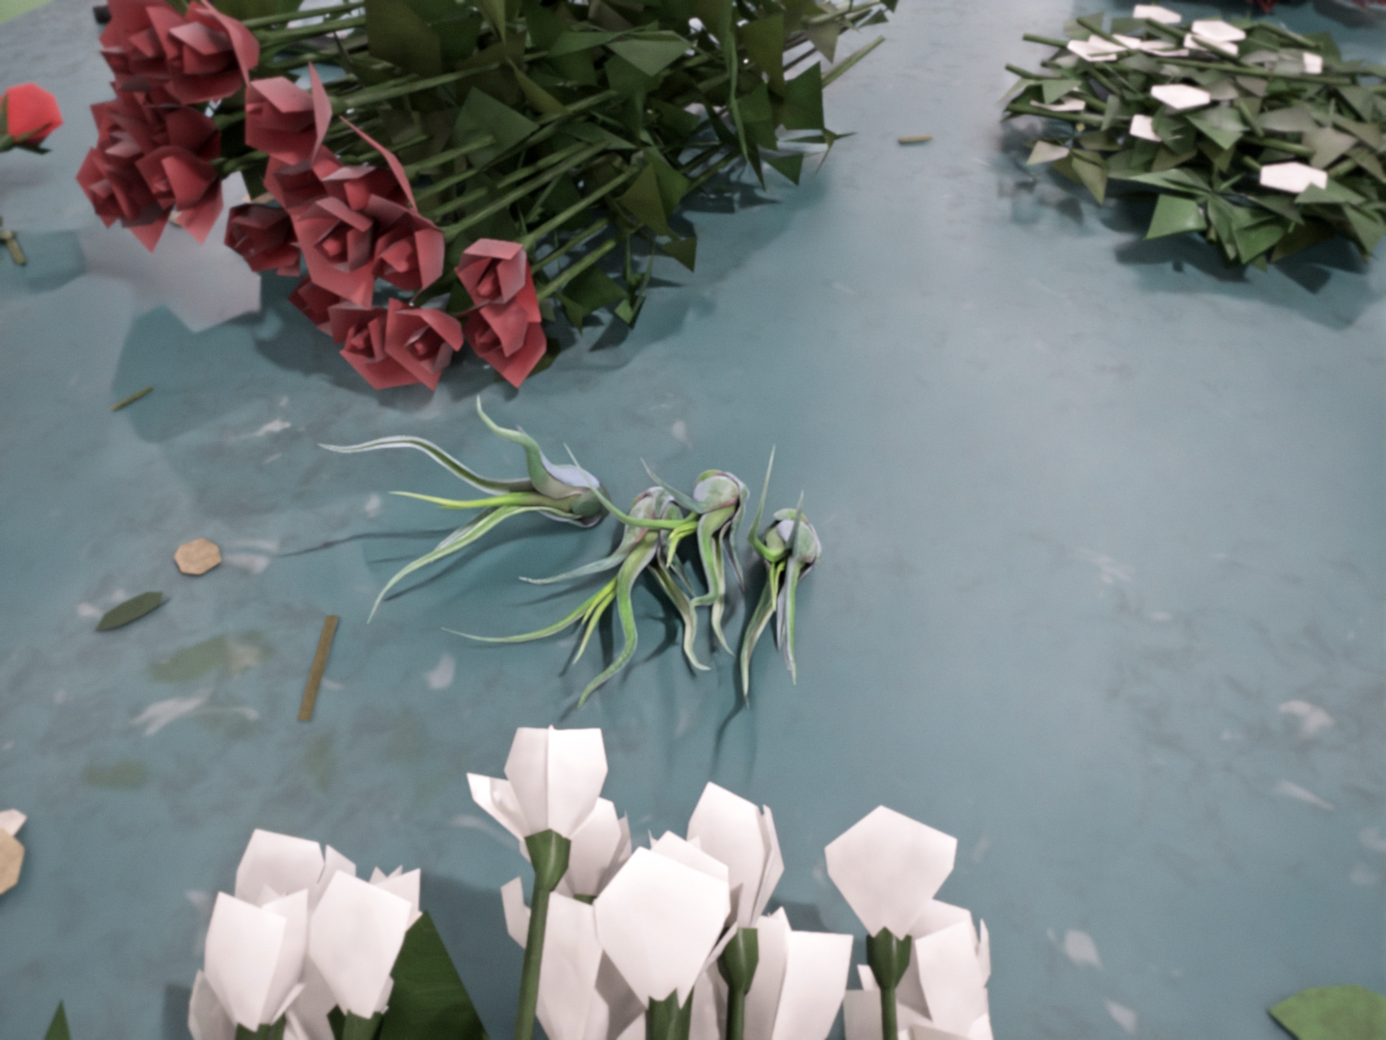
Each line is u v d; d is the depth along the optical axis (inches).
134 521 19.45
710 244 26.44
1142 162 27.44
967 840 15.10
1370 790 15.72
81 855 14.83
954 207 27.85
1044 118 31.65
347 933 10.50
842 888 12.13
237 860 14.79
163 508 19.69
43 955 13.84
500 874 14.68
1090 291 25.09
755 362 23.01
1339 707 16.76
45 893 14.43
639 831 15.15
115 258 25.76
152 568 18.64
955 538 19.32
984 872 14.76
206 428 21.31
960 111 31.94
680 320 24.11
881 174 29.09
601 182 26.56
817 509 19.82
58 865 14.72
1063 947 14.02
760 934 11.30
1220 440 21.31
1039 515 19.75
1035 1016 13.40
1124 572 18.76
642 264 25.76
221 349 23.19
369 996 10.51
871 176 29.01
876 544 19.19
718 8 24.71
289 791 15.56
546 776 10.78
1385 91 30.79
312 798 15.48
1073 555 19.04
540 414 21.71
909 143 30.42
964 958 12.17
